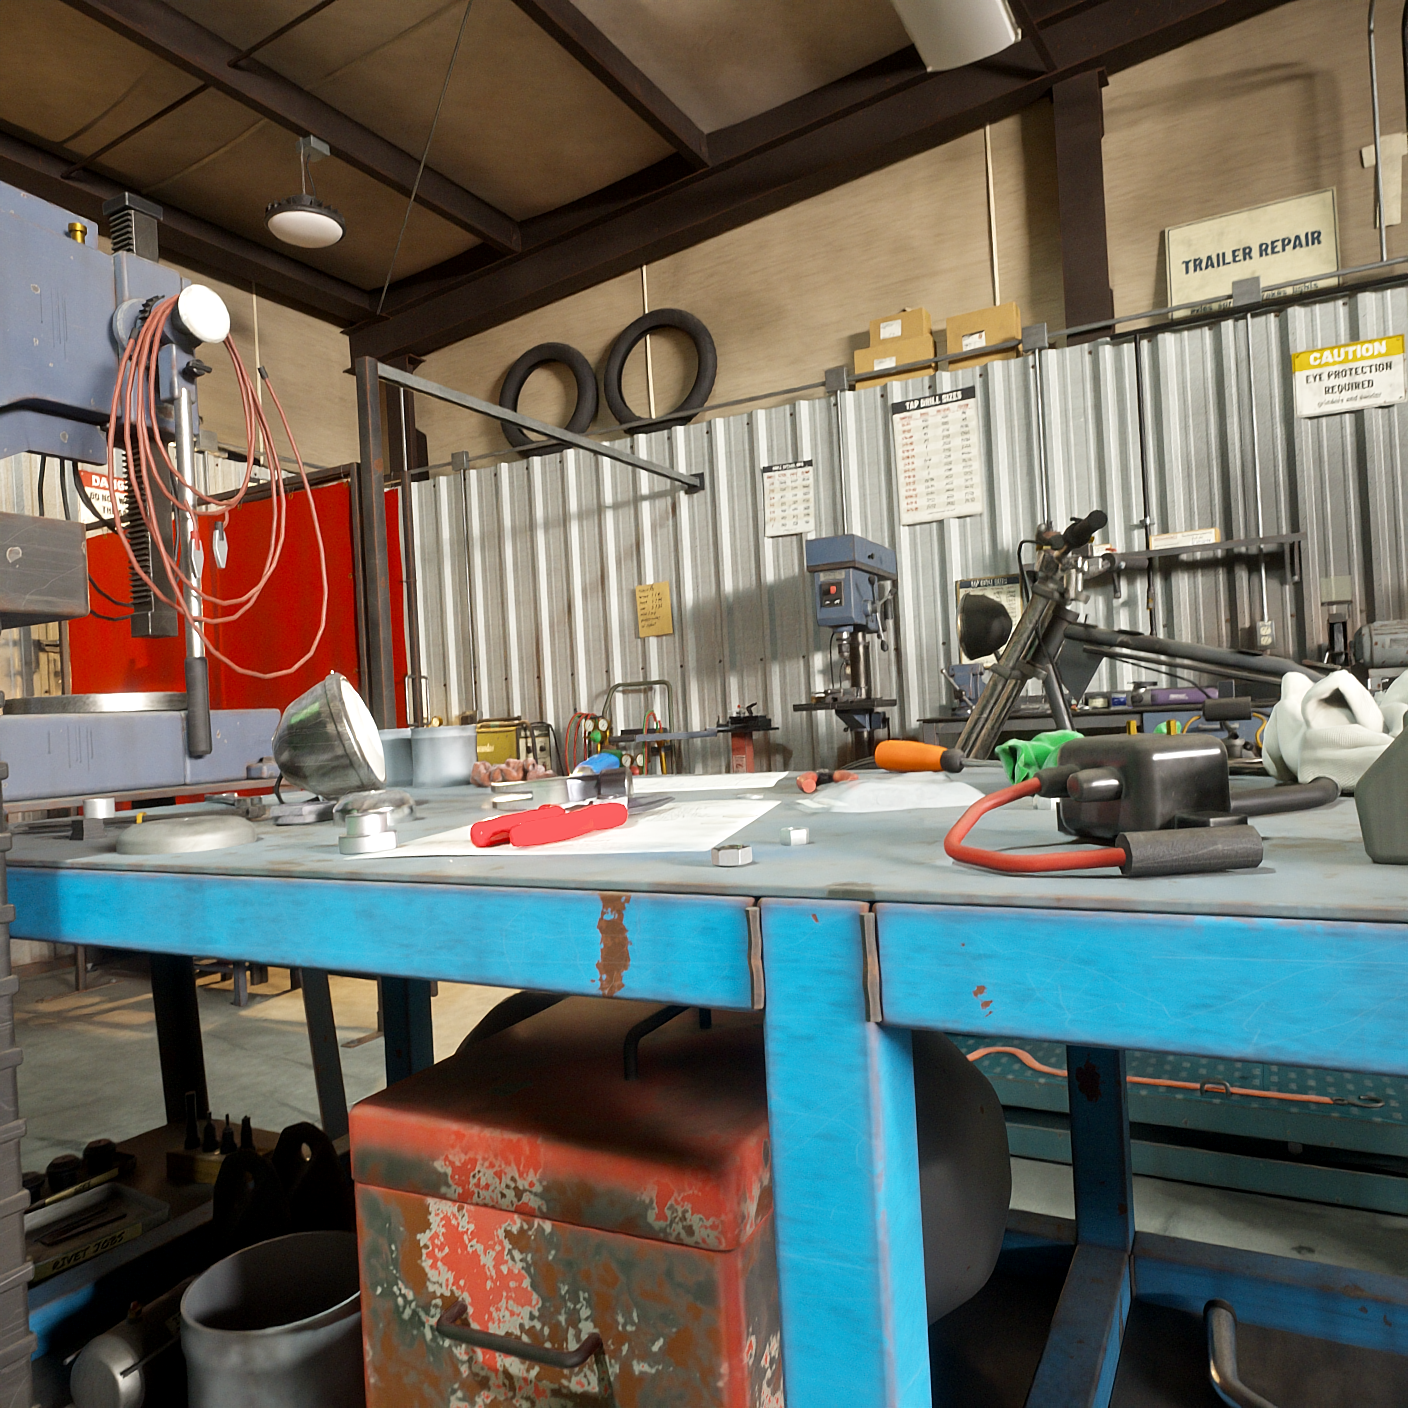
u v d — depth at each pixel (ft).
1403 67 12.347
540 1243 1.880
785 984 1.399
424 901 1.711
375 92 14.934
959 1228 2.791
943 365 15.747
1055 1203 6.448
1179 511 13.763
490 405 12.505
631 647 17.960
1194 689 12.936
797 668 16.482
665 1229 1.765
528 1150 1.884
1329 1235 5.904
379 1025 10.853
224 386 18.382
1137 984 1.191
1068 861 1.332
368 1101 2.098
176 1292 3.174
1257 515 13.229
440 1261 1.981
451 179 17.439
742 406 17.373
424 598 20.207
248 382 4.661
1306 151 13.410
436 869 1.755
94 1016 12.168
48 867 2.235
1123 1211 3.302
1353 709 2.097
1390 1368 2.898
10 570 2.426
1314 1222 6.055
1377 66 13.034
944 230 15.681
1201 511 13.676
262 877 1.909
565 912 1.575
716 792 3.137
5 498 14.615
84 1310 3.434
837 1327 1.374
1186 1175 6.563
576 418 18.432
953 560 15.178
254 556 11.701
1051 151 14.927
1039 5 14.569
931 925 1.305
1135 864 1.290
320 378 20.290
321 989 4.886
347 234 18.447
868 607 14.054
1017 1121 7.230
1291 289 13.343
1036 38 14.019
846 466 15.921
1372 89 12.547
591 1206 1.828
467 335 20.157
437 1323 1.894
